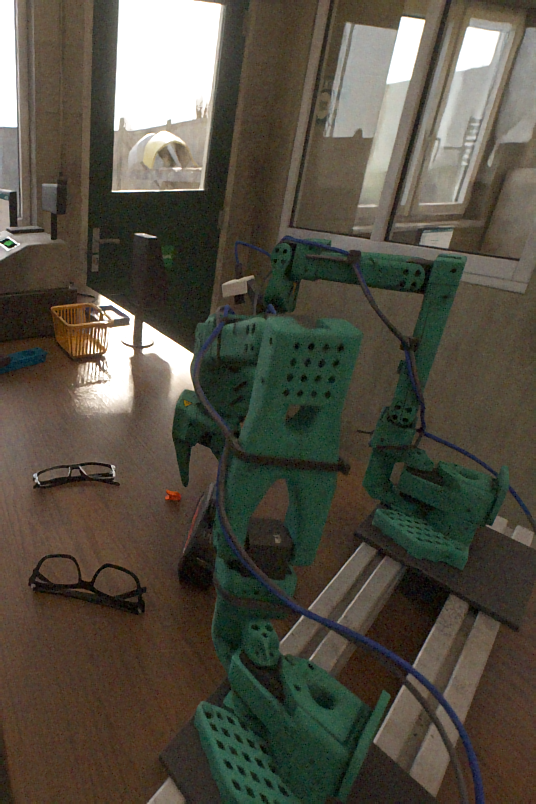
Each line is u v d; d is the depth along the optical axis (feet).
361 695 1.308
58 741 1.204
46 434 2.606
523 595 1.407
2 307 3.875
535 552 1.565
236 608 1.015
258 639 0.972
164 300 3.817
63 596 1.614
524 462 4.876
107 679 1.350
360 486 2.173
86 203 7.136
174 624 1.514
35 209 6.975
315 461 0.861
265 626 0.991
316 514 0.911
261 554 0.965
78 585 1.560
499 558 1.541
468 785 1.116
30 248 3.820
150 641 1.459
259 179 8.114
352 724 0.833
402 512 1.657
